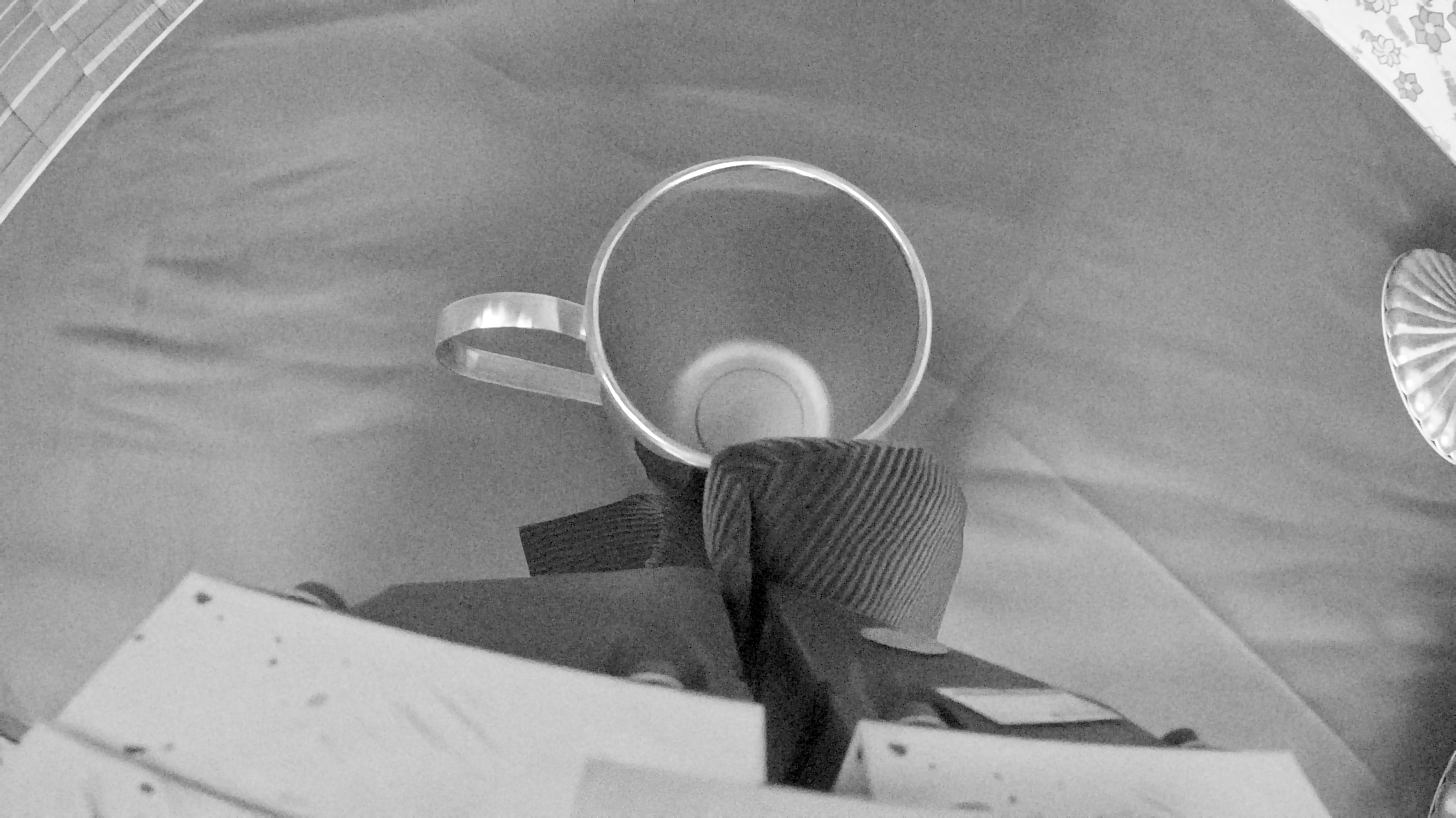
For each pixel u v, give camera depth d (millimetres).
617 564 290
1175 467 286
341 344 324
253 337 329
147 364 331
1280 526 275
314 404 319
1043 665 272
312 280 333
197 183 354
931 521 134
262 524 308
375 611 68
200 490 313
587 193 333
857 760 57
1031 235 315
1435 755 237
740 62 346
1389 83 323
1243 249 307
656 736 54
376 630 59
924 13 348
